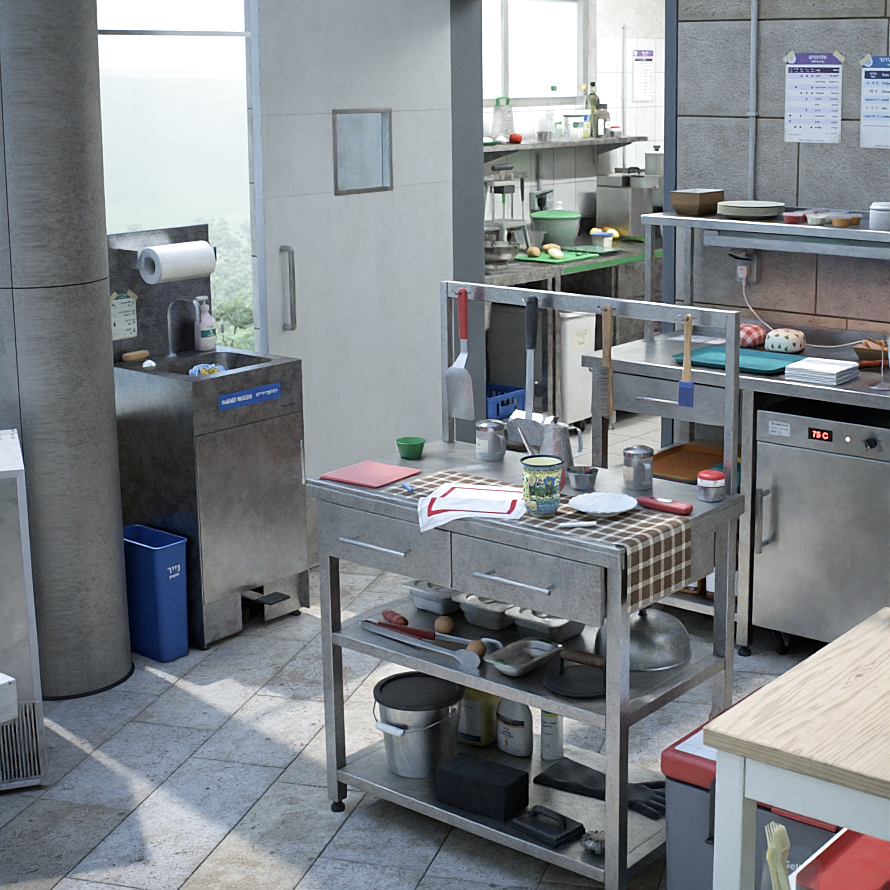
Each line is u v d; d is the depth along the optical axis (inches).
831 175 196.65
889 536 170.59
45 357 164.93
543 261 284.13
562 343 289.76
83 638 171.66
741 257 204.12
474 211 241.23
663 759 120.46
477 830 134.10
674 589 125.81
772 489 179.09
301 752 158.76
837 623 176.22
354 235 218.03
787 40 197.67
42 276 163.43
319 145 210.57
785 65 198.37
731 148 205.10
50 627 169.96
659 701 127.35
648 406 187.50
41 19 159.19
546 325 282.06
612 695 122.53
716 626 135.93
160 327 196.62
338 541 138.47
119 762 155.82
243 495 188.15
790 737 81.33
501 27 309.10
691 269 207.92
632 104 343.03
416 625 143.87
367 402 223.84
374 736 162.77
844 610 175.42
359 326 220.82
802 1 195.57
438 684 146.14
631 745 160.57
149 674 179.23
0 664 145.63
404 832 141.79
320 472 217.41
